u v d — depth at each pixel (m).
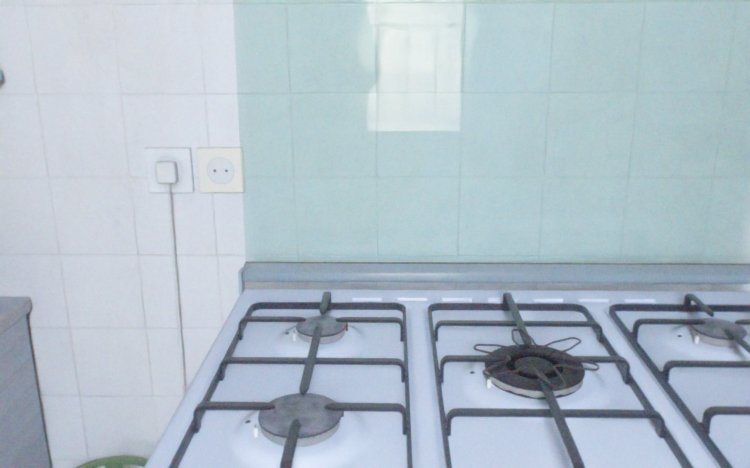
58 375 1.444
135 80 1.265
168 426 0.830
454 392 0.914
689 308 1.153
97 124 1.291
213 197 1.325
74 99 1.278
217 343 1.041
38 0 1.230
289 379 0.950
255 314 1.160
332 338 1.032
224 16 1.229
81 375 1.442
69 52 1.254
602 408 0.874
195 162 1.306
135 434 1.479
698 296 1.205
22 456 1.372
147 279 1.377
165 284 1.379
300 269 1.222
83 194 1.330
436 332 1.049
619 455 0.780
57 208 1.339
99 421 1.473
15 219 1.348
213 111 1.278
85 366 1.436
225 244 1.351
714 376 0.951
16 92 1.277
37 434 1.430
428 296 1.212
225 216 1.335
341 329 1.042
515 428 0.833
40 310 1.402
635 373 0.946
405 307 1.153
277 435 0.780
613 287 1.355
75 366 1.438
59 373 1.442
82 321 1.407
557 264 1.218
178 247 1.356
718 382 0.935
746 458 0.774
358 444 0.799
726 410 0.800
